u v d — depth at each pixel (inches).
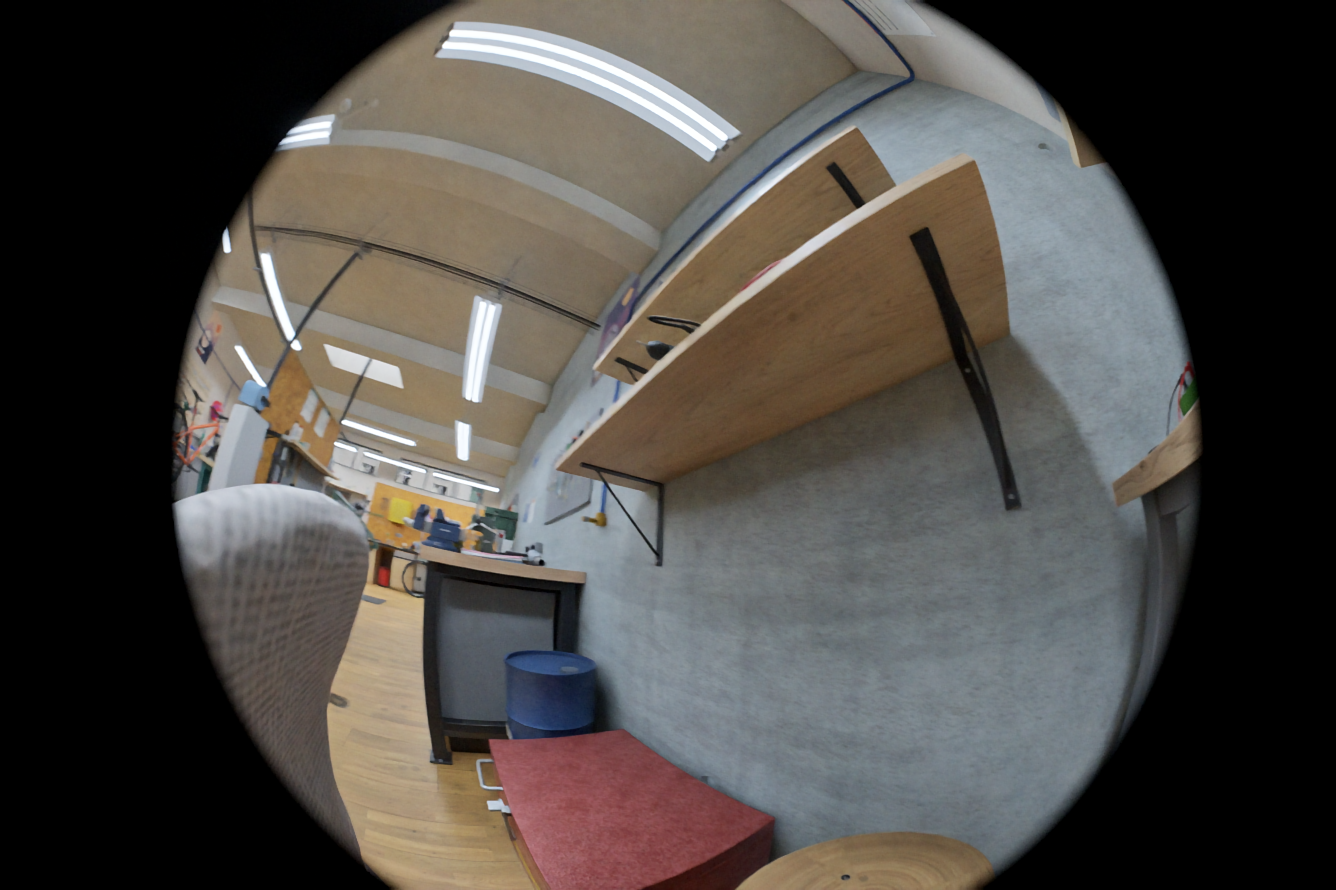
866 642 14.34
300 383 39.87
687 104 27.45
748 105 34.90
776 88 29.71
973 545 11.18
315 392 49.87
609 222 56.53
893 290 10.45
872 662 13.56
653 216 64.08
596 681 37.67
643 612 32.70
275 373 26.35
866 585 15.58
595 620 41.90
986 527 10.81
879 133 18.20
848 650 15.01
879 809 8.06
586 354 91.36
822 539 18.88
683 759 21.31
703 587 26.44
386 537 171.21
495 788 11.67
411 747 20.65
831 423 20.45
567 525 62.25
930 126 12.23
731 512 26.22
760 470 24.82
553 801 12.04
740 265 24.54
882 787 8.96
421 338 93.94
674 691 25.29
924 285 9.73
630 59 23.77
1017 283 9.57
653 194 58.01
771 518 22.72
